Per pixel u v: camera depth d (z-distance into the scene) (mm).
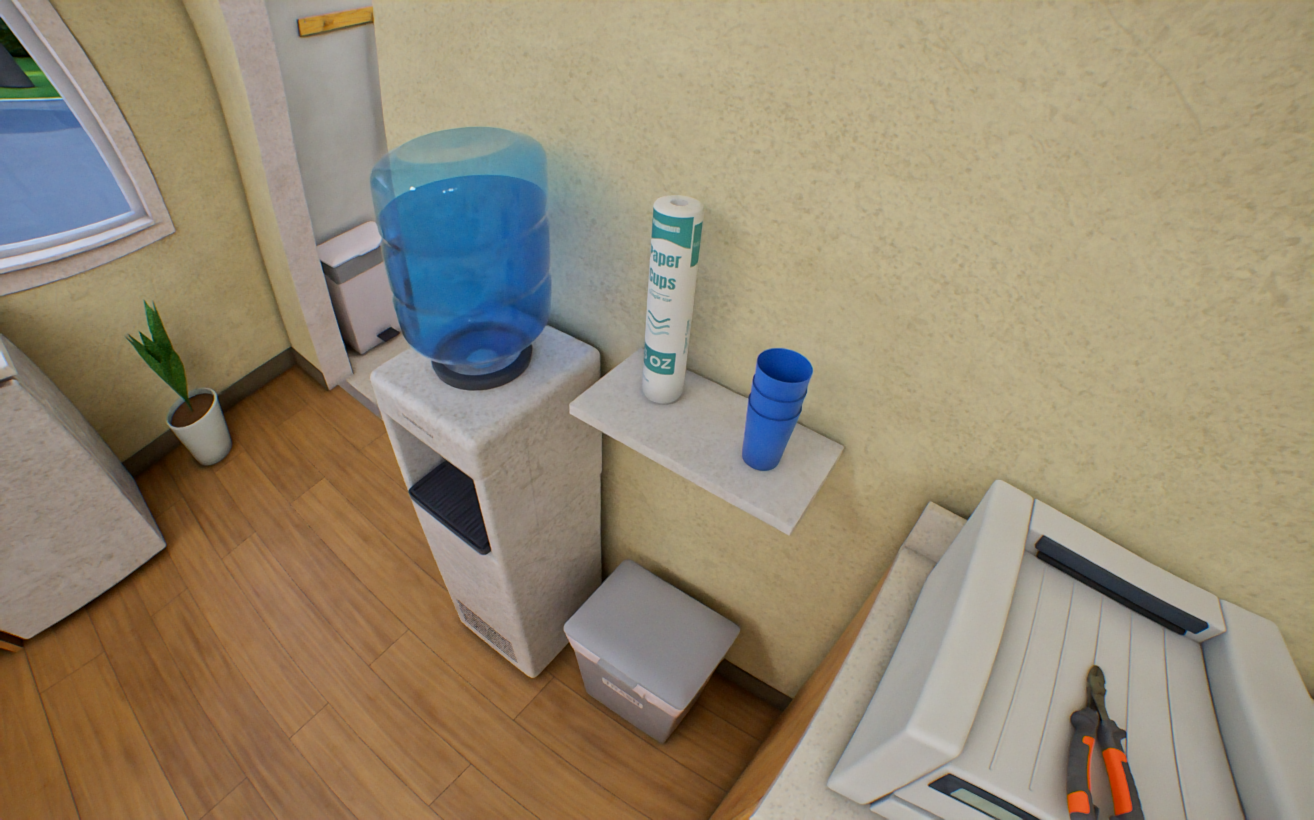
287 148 1713
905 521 910
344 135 2186
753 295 855
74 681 1328
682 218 723
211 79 1578
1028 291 594
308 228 1963
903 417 810
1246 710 430
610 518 1478
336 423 2265
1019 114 488
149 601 1554
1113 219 480
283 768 1258
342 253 2262
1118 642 515
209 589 1635
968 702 450
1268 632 486
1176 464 556
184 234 1765
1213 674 477
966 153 553
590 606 1284
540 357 1054
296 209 1876
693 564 1368
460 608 1558
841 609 1135
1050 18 417
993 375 683
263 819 1147
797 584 1176
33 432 1195
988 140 528
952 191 591
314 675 1490
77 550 1391
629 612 1275
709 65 678
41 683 1316
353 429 2247
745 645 1445
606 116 818
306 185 2155
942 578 691
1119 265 500
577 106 836
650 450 879
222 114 1672
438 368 986
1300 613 547
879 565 1002
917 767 459
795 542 1107
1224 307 448
